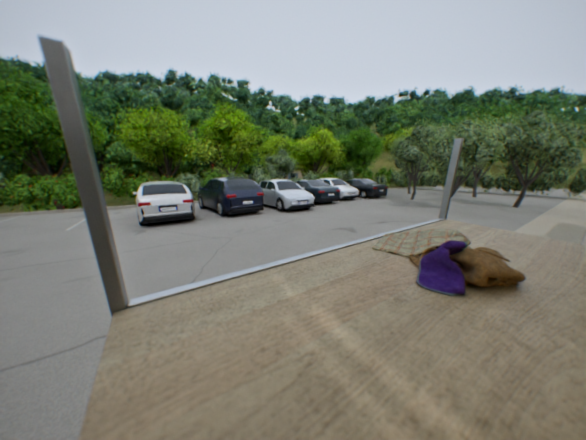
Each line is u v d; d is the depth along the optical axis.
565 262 0.590
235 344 0.296
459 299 0.410
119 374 0.250
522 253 0.648
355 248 0.660
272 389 0.237
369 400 0.228
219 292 0.416
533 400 0.231
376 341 0.306
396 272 0.512
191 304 0.378
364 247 0.670
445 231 0.636
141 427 0.200
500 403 0.228
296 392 0.234
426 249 0.560
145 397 0.226
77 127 0.284
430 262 0.498
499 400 0.231
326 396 0.231
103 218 0.321
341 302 0.393
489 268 0.426
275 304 0.383
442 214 1.085
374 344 0.301
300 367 0.264
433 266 0.491
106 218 0.330
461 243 0.462
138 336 0.306
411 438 0.196
